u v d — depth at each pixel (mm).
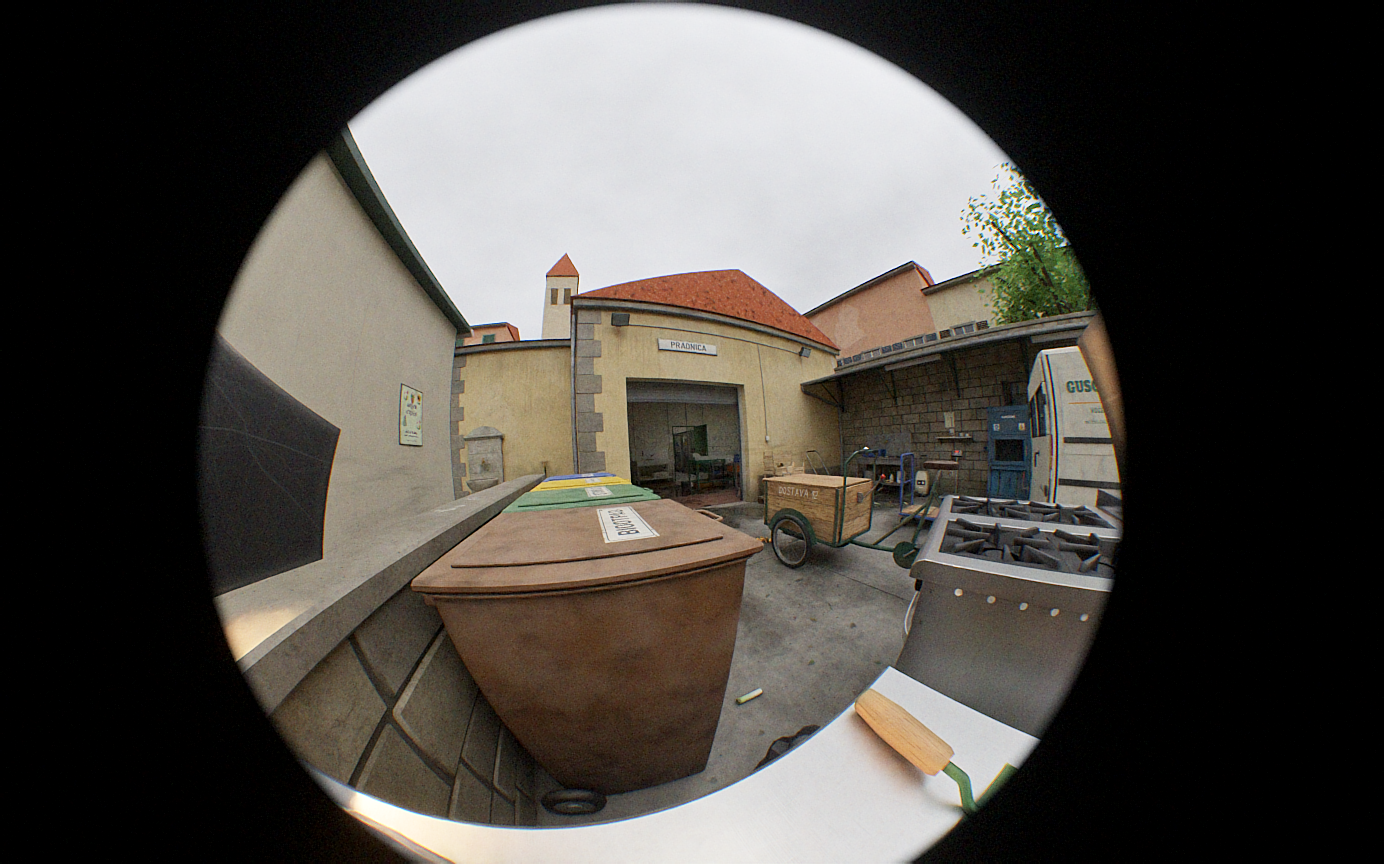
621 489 1125
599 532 495
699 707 429
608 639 351
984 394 2289
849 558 1990
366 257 513
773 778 88
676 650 391
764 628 1309
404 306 1019
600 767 373
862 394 5160
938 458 3445
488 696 292
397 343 1046
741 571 414
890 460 4216
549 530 511
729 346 4707
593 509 720
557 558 361
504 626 300
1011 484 1715
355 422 759
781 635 1214
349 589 149
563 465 5412
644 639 370
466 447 4672
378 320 802
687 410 9772
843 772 72
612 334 3970
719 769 496
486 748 307
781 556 2157
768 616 1422
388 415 1058
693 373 4472
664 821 65
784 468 4226
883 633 959
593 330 3852
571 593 329
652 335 4194
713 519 577
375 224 448
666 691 396
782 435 5212
